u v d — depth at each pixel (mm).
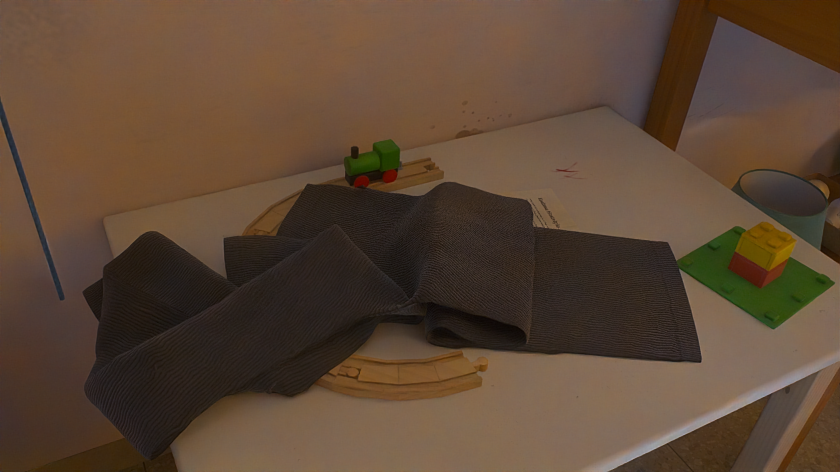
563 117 1134
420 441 639
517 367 714
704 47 1119
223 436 631
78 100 785
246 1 809
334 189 906
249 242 798
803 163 1598
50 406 1005
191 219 874
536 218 914
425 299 696
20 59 735
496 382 697
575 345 737
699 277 834
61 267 890
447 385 675
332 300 718
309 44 876
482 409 670
